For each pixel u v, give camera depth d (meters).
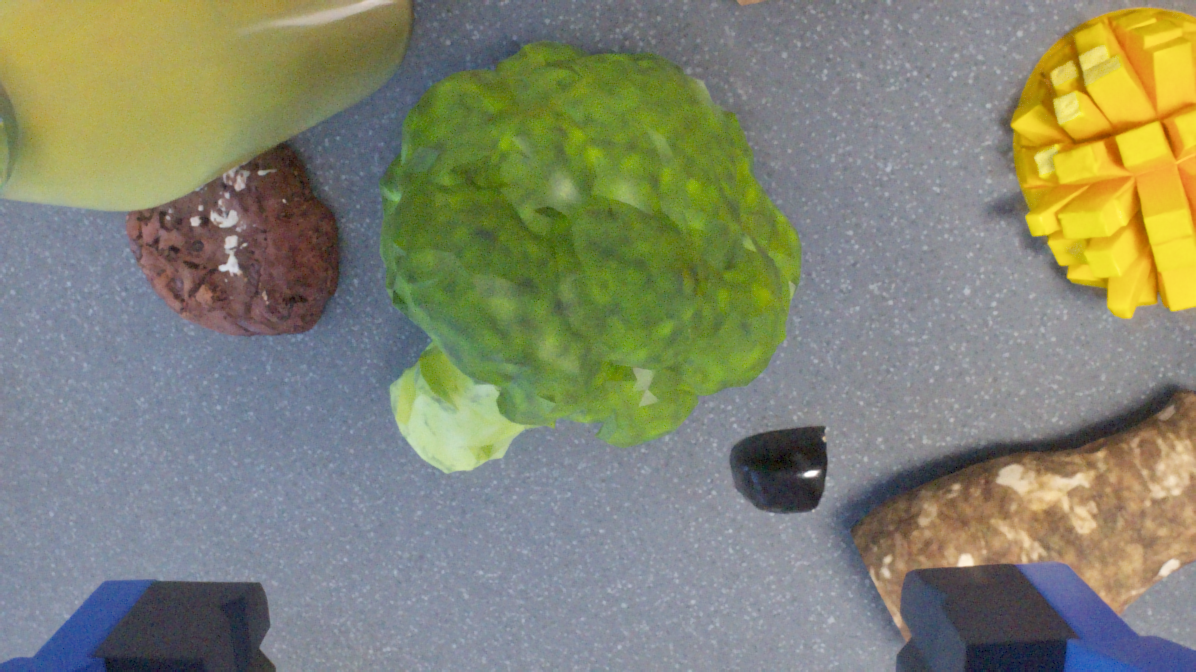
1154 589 0.435
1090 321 0.394
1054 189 0.360
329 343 0.454
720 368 0.309
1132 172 0.334
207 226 0.422
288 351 0.459
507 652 0.506
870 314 0.408
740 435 0.439
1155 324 0.390
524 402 0.288
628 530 0.466
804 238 0.401
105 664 0.083
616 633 0.491
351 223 0.430
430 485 0.475
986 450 0.423
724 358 0.305
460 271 0.274
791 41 0.373
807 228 0.399
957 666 0.086
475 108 0.299
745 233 0.317
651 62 0.316
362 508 0.486
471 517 0.478
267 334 0.446
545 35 0.386
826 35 0.370
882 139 0.381
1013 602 0.090
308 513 0.493
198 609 0.091
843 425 0.429
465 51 0.394
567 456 0.457
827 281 0.406
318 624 0.520
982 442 0.422
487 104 0.300
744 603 0.472
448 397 0.378
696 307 0.290
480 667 0.513
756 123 0.386
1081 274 0.369
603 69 0.306
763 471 0.418
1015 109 0.369
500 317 0.275
